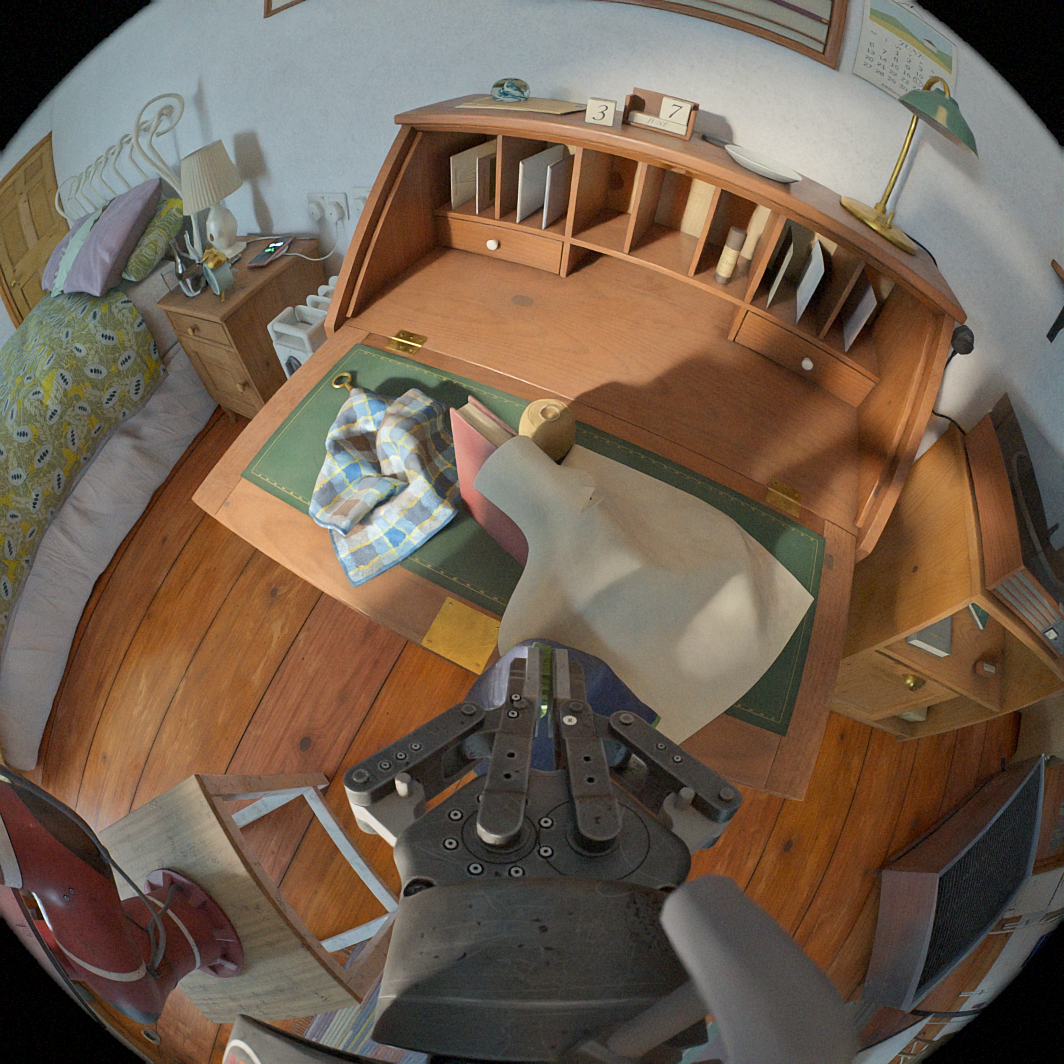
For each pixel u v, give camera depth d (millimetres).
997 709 626
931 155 261
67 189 784
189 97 493
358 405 469
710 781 126
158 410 1157
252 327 939
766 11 191
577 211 556
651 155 389
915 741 1042
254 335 960
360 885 840
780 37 232
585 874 96
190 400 1291
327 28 373
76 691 910
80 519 936
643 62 396
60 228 1061
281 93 552
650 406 540
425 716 1063
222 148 634
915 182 331
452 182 576
